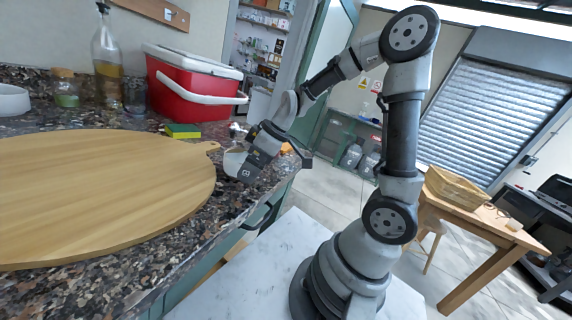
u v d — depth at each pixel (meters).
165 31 0.667
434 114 2.710
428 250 1.869
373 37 0.251
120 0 0.521
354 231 0.303
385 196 0.270
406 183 0.248
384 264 0.279
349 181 2.804
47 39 0.455
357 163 3.158
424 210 1.143
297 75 1.823
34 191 0.237
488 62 2.381
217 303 0.341
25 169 0.261
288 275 0.432
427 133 2.796
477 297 1.508
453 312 1.307
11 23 0.405
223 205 0.341
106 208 0.247
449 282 1.559
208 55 0.862
